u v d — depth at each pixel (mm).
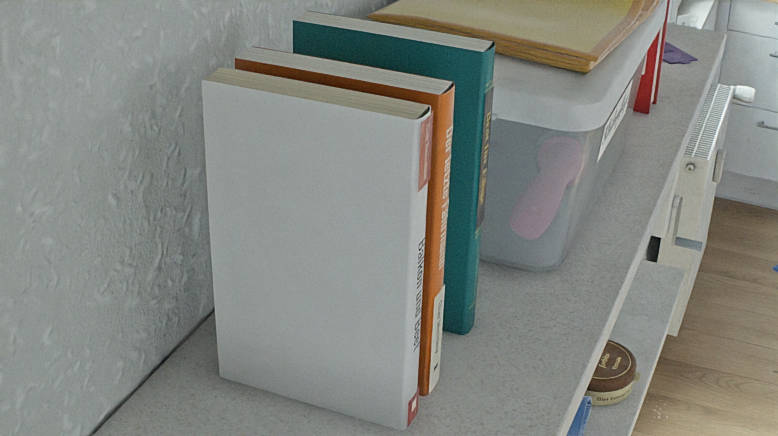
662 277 1372
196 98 643
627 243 808
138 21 568
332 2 793
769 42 3942
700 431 3102
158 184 624
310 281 594
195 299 696
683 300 3263
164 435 606
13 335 523
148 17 576
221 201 593
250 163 574
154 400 633
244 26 678
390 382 605
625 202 863
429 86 561
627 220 838
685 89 1075
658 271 1385
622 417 1131
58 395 570
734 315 3630
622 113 852
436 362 644
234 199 589
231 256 608
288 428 617
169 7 593
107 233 585
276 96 548
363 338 598
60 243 546
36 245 527
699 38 1211
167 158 627
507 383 659
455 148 641
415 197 546
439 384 656
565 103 679
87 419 602
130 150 589
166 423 615
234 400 636
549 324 714
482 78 615
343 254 577
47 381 558
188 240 671
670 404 3210
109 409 623
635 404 1150
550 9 813
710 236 4092
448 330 703
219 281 620
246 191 583
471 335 701
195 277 690
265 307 615
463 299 688
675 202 2774
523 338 700
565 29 768
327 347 611
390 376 603
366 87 566
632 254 794
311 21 643
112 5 543
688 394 3253
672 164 926
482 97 622
